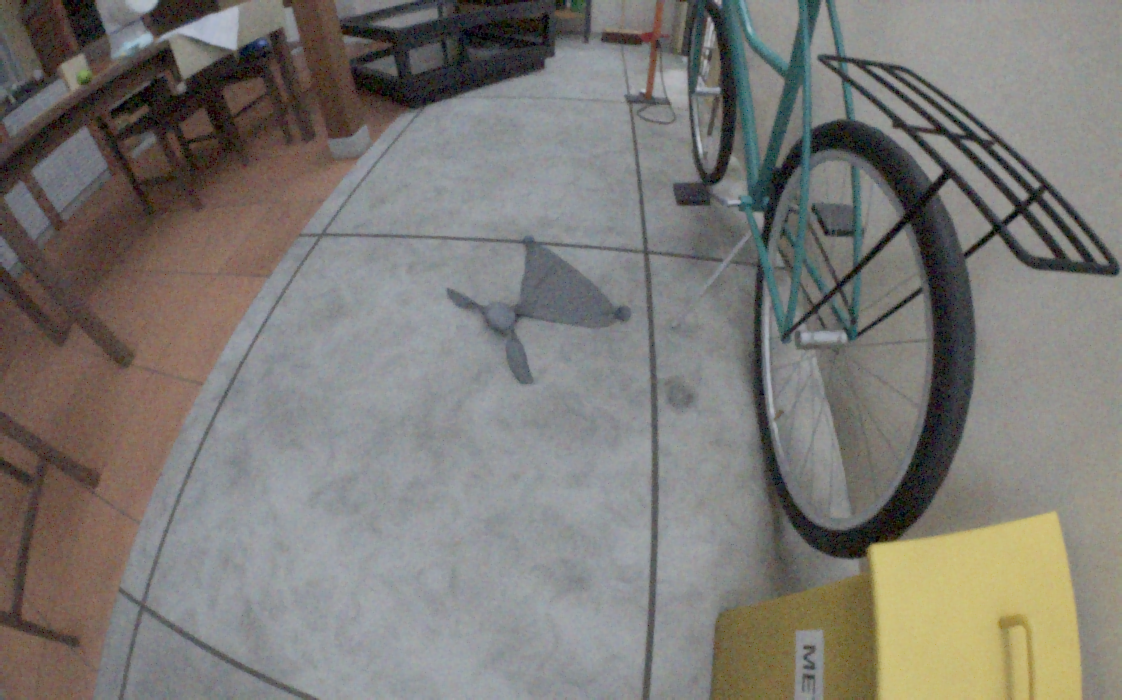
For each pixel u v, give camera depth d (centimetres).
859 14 64.2
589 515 72.4
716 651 53.8
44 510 58.5
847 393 78.2
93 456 71.7
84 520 60.3
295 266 116.2
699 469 77.4
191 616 53.6
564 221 126.3
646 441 81.6
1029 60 25.7
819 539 47.7
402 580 64.1
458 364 93.7
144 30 92.6
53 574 48.9
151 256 125.0
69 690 32.5
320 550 66.3
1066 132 23.0
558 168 147.0
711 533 69.1
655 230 124.0
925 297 29.6
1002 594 19.3
